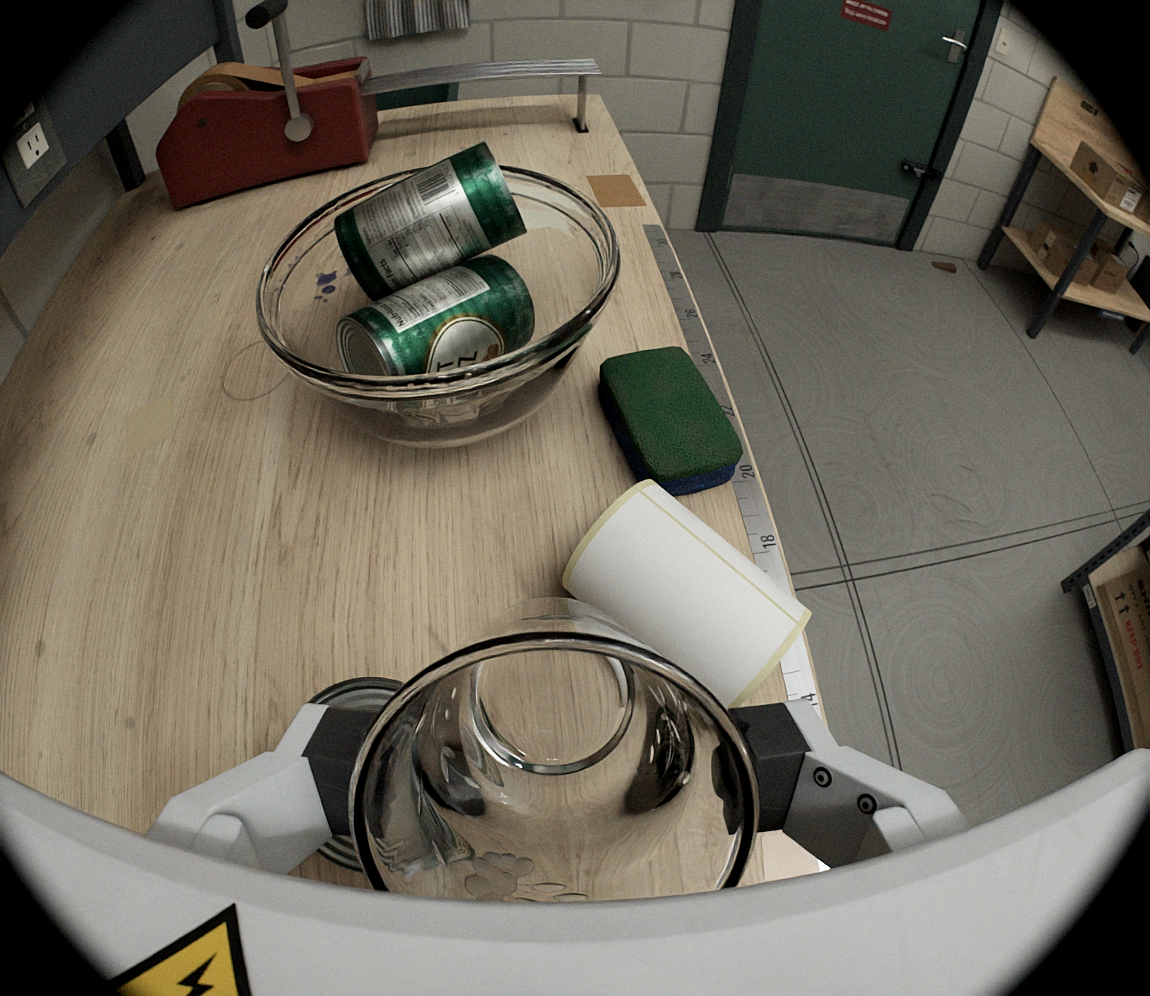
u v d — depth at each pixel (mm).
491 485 370
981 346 1825
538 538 352
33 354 447
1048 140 1484
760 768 81
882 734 1121
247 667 301
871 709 1153
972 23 1157
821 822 77
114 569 326
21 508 347
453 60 1382
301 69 540
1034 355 1842
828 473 1481
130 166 600
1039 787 1004
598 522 279
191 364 426
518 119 663
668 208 1950
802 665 312
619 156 606
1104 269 1667
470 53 1370
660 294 470
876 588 1309
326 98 506
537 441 388
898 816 61
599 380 417
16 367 439
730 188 1885
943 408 1634
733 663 249
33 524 340
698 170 1811
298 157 561
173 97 733
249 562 336
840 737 1123
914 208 1923
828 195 1906
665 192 1888
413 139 633
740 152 1753
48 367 434
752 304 1823
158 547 337
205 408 400
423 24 1218
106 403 405
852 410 1602
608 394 380
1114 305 1721
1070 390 1757
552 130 643
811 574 1329
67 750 255
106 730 268
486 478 372
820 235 2077
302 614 321
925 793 64
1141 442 1649
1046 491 1482
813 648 1233
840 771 74
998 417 1634
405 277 353
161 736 273
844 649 1230
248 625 315
